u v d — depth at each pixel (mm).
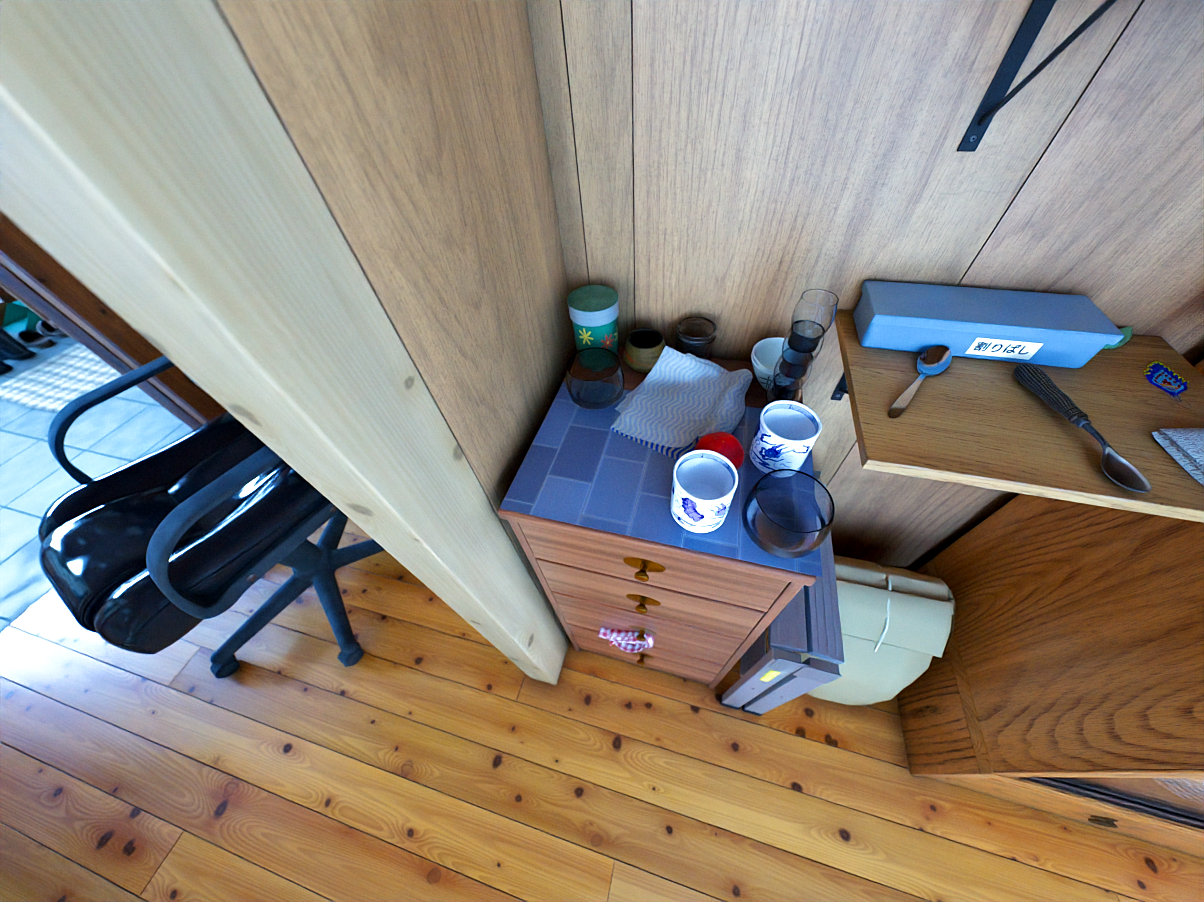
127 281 201
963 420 442
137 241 178
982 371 492
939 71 397
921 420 445
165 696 1099
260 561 831
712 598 572
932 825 861
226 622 1225
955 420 442
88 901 850
